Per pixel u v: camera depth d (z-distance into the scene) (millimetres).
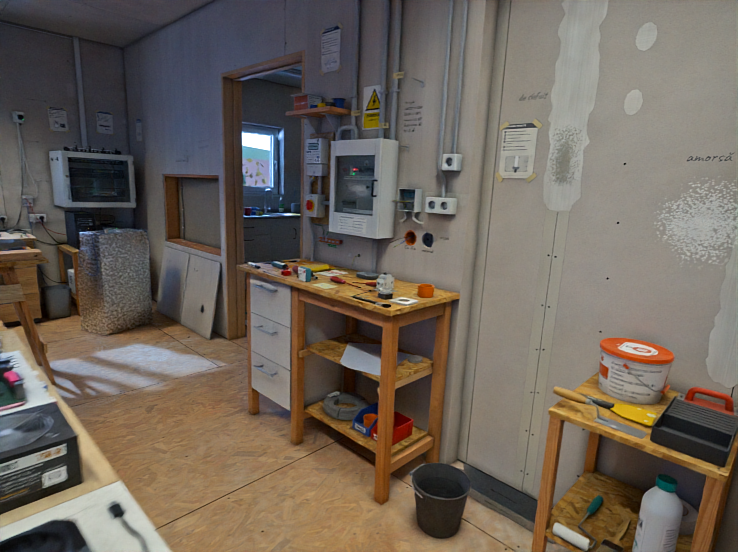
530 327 1853
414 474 1762
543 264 1782
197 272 3891
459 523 1721
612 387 1440
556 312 1770
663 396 1467
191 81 3636
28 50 4040
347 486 1970
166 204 4308
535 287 1818
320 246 2582
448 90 1876
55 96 4236
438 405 2045
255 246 5384
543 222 1763
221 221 3563
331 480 2006
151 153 4375
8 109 4013
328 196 2464
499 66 1814
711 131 1369
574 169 1658
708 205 1396
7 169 4080
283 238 5651
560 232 1721
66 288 4206
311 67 2455
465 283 1970
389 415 1791
